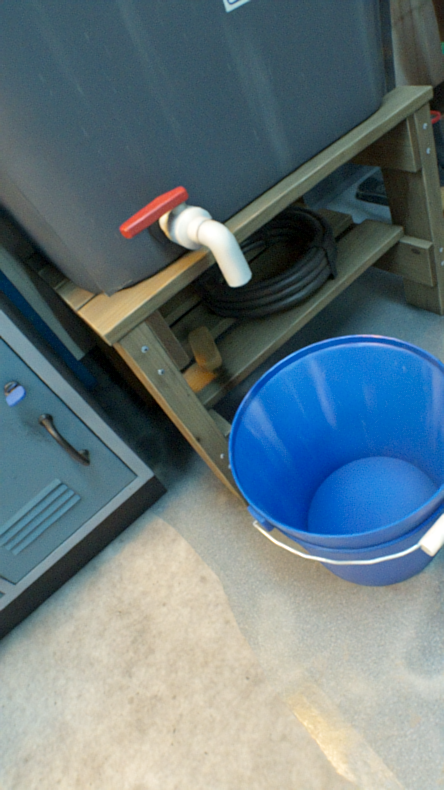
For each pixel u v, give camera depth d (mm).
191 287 936
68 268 532
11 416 603
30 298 984
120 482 760
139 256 507
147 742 592
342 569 562
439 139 1111
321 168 563
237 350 753
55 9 342
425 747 475
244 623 657
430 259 785
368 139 586
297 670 585
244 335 771
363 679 547
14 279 947
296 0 459
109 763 590
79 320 864
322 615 621
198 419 626
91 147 416
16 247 924
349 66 543
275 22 458
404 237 809
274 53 476
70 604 791
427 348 854
